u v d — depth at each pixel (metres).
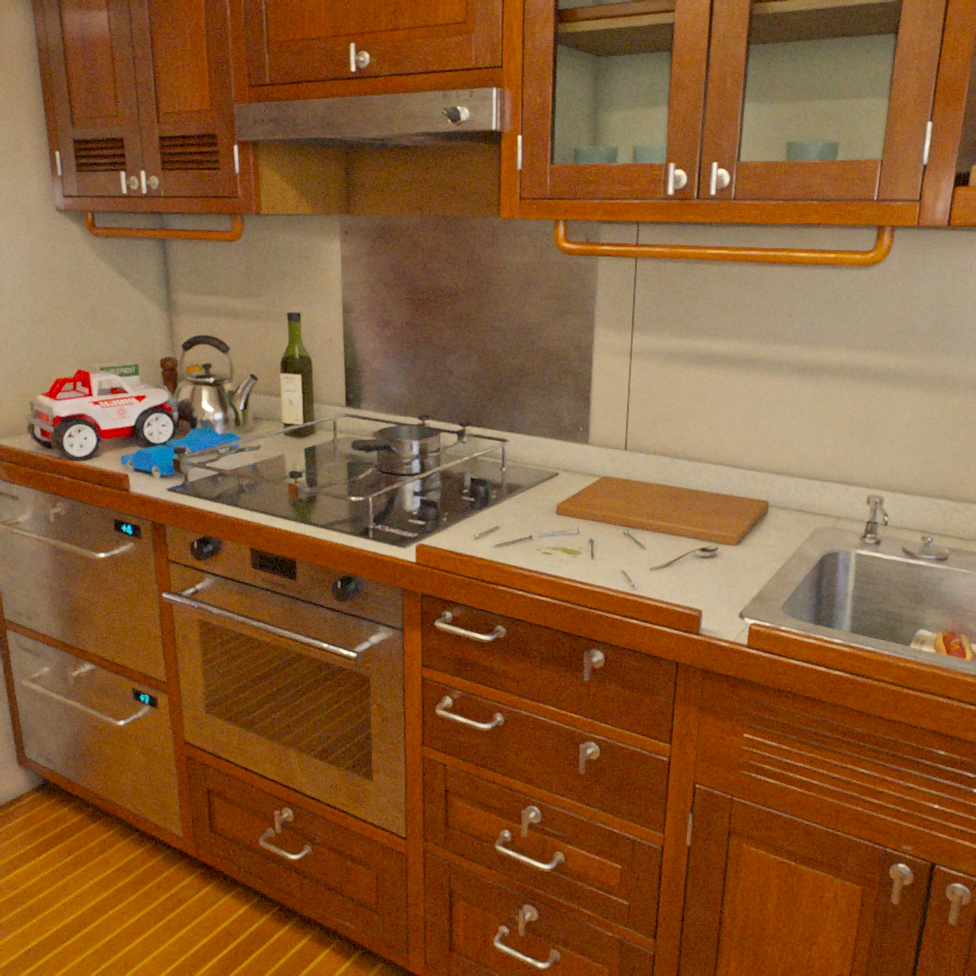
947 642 1.312
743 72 1.296
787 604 1.314
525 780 1.446
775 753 1.209
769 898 1.268
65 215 2.185
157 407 2.061
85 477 1.803
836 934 1.227
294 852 1.806
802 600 1.389
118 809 2.110
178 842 2.010
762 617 1.239
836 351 1.604
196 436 1.991
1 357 2.111
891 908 1.174
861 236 1.540
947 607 1.431
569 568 1.406
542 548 1.488
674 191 1.386
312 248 2.168
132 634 1.916
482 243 1.919
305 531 1.553
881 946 1.194
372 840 1.673
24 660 2.174
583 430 1.898
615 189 1.434
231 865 1.925
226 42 1.772
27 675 2.183
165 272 2.447
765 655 1.139
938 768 1.100
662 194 1.397
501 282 1.917
